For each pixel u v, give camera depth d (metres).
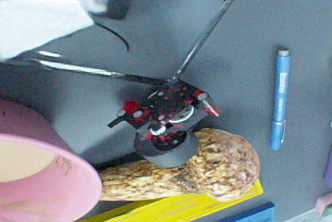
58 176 0.212
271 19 0.198
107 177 0.244
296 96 0.269
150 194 0.238
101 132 0.232
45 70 0.179
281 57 0.216
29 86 0.184
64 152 0.147
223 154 0.217
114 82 0.201
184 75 0.214
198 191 0.232
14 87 0.181
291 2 0.192
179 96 0.189
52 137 0.160
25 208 0.210
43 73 0.180
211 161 0.215
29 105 0.194
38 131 0.155
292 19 0.203
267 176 0.374
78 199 0.198
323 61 0.245
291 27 0.208
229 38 0.201
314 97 0.279
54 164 0.215
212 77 0.223
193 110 0.183
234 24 0.194
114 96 0.210
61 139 0.172
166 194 0.239
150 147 0.203
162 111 0.186
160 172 0.235
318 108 0.295
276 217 0.526
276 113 0.266
